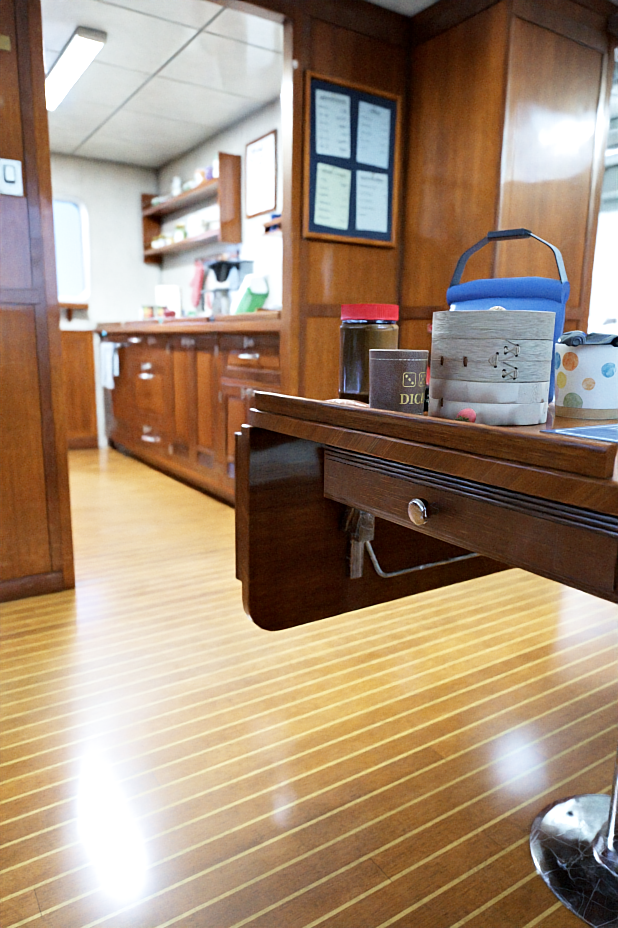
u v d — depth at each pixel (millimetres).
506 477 556
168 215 4670
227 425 3097
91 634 1821
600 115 2423
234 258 3881
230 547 2599
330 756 1301
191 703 1483
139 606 2015
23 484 2010
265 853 1053
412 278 2612
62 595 2093
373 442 705
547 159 2315
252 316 2692
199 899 965
